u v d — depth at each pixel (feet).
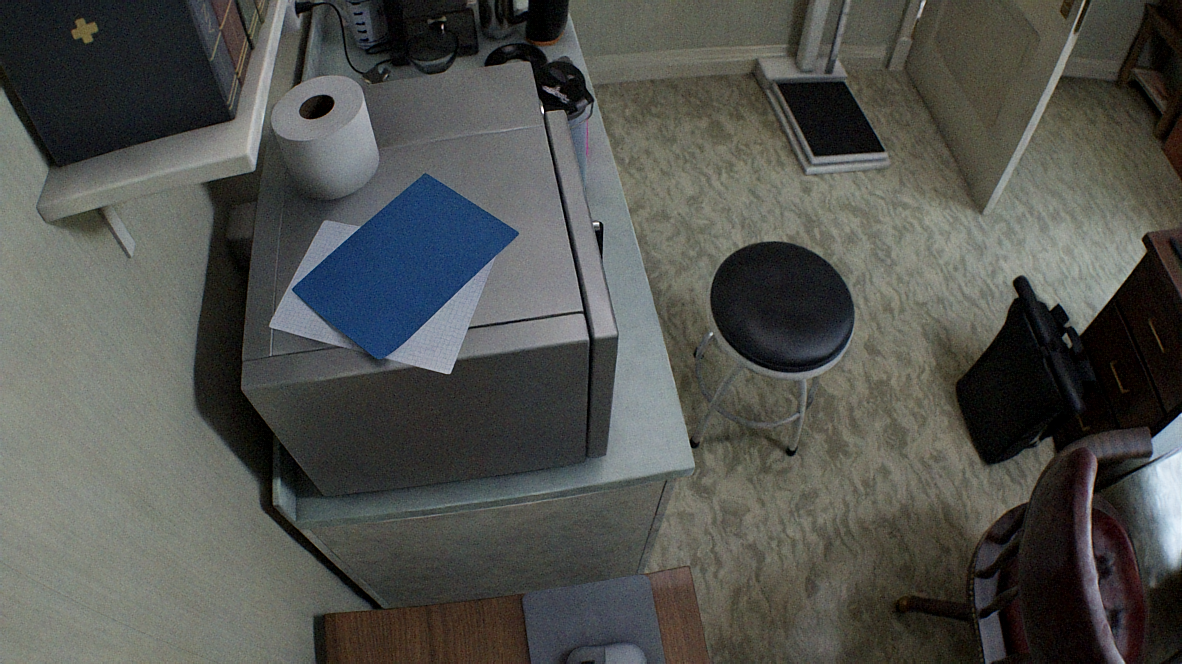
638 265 3.936
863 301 7.229
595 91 8.957
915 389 6.672
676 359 6.944
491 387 2.596
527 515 3.518
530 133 2.953
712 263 7.518
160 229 2.431
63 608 1.432
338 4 5.403
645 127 8.592
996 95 7.114
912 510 6.027
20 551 1.313
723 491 6.240
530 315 2.494
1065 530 2.953
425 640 3.367
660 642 3.323
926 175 8.176
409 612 3.443
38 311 1.573
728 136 8.500
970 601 4.228
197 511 2.418
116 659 1.612
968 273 7.390
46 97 1.458
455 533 3.603
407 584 4.327
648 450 3.385
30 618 1.278
